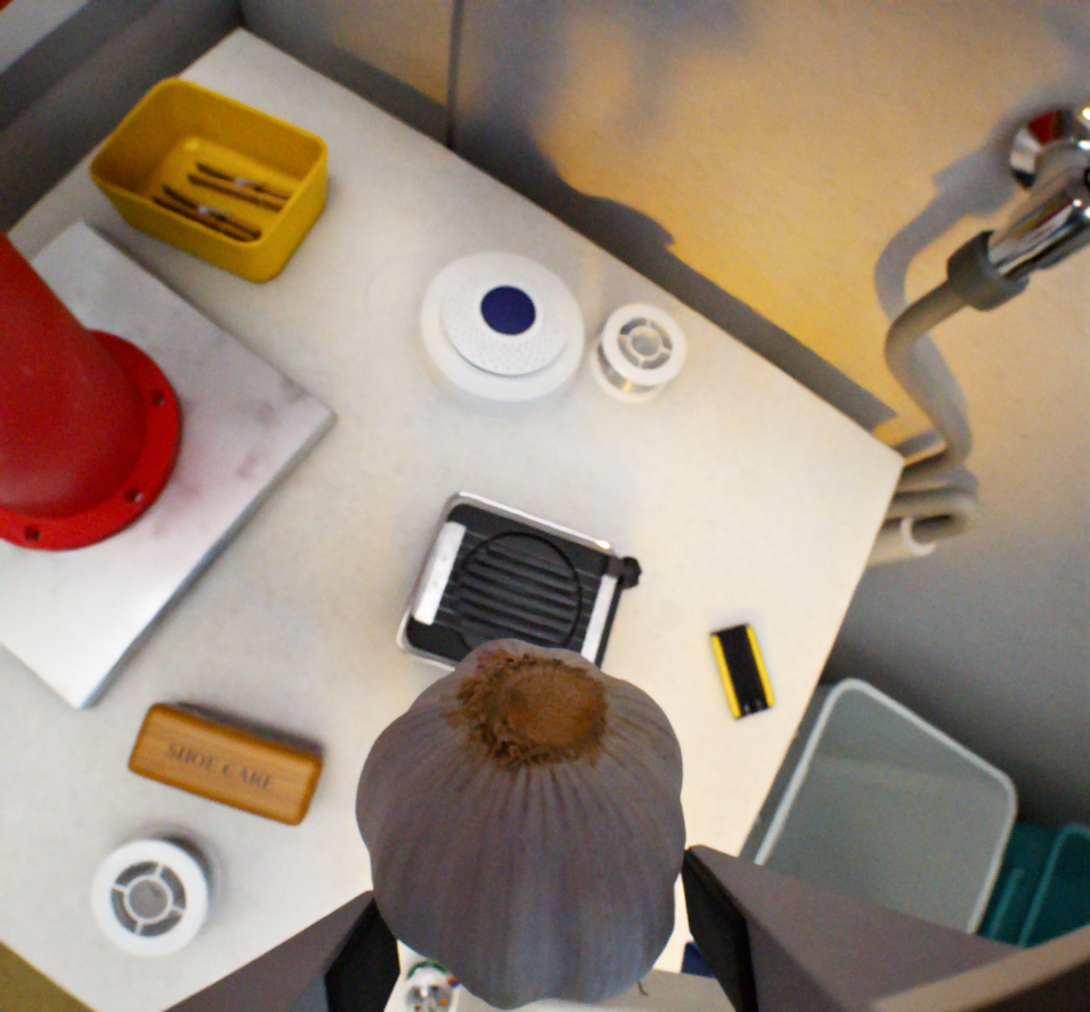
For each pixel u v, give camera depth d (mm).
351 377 386
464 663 114
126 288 354
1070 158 254
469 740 91
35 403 228
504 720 92
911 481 494
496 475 392
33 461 248
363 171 421
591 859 78
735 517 421
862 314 434
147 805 309
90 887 292
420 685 354
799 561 424
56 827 295
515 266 389
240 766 293
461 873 80
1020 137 276
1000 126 284
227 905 306
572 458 405
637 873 79
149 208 335
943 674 860
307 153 378
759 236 426
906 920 63
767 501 429
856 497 446
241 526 350
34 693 308
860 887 954
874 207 362
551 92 412
